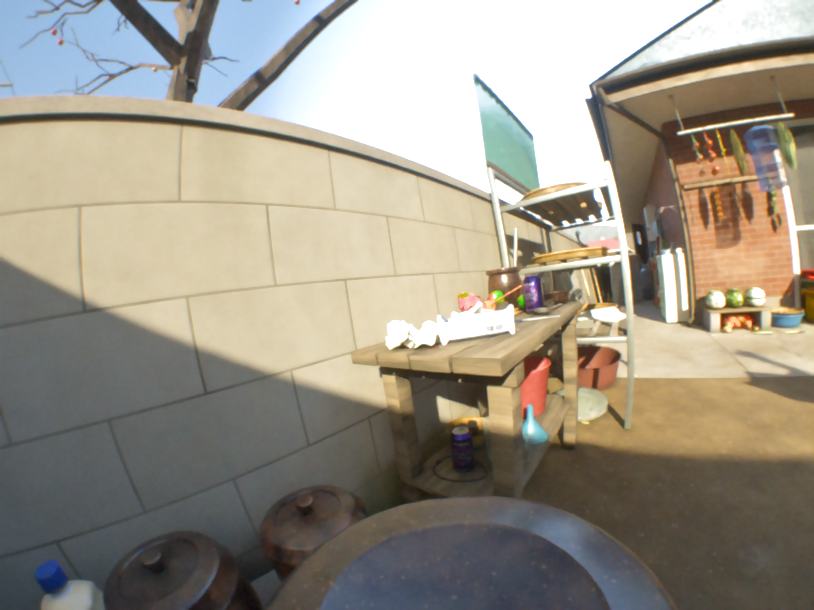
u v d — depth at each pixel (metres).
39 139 0.225
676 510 0.511
